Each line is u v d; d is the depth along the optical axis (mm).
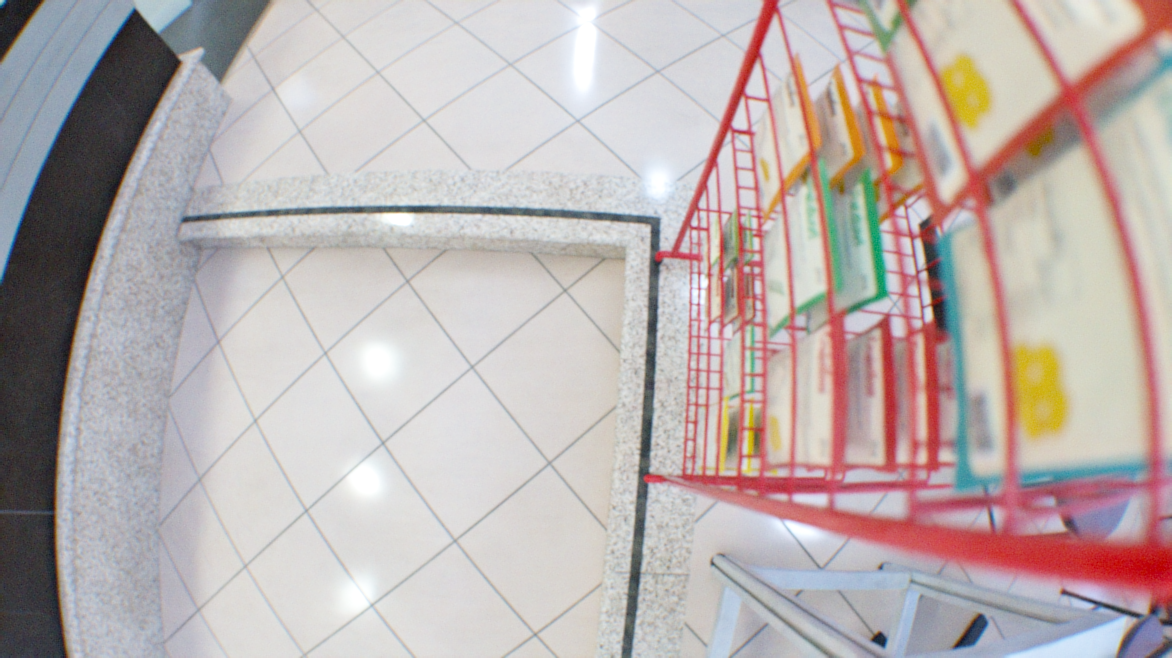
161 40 871
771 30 1265
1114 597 773
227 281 1251
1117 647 239
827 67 1228
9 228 521
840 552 914
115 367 927
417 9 1315
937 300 491
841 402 336
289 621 1019
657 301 1055
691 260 860
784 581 782
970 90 154
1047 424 119
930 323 344
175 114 1015
